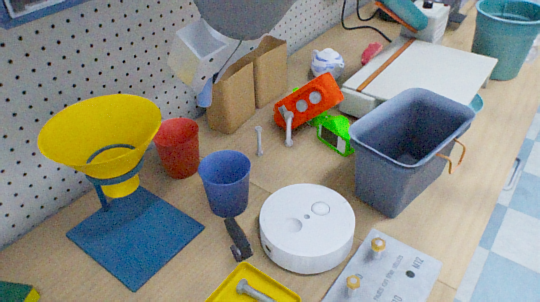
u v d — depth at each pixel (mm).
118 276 623
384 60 987
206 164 711
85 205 749
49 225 715
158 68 813
